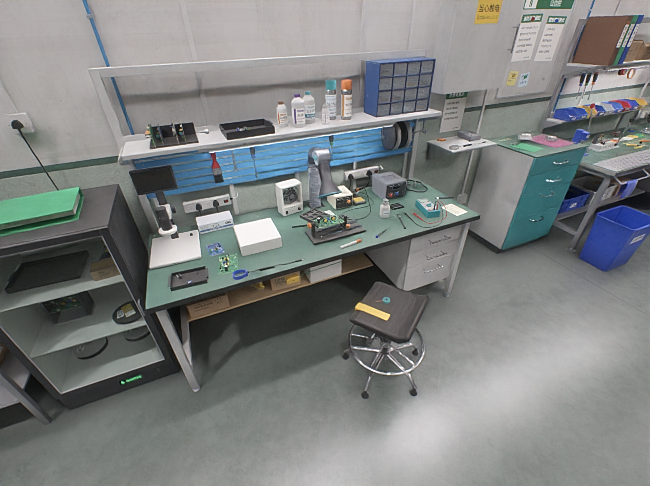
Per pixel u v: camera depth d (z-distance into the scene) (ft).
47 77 4.827
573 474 4.998
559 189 9.014
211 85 5.744
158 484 5.007
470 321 7.596
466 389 6.192
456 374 6.460
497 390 6.162
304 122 5.961
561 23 8.074
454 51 6.768
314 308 8.054
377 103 6.348
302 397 6.130
